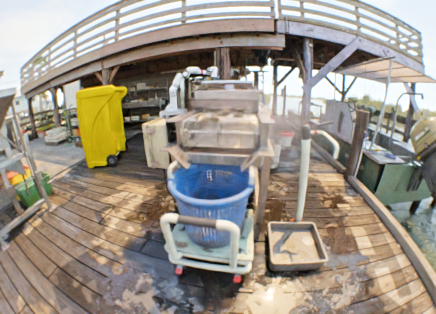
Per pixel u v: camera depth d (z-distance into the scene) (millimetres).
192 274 926
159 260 1011
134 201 1671
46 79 3503
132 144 3632
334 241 1075
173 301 731
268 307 686
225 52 2987
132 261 968
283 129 4926
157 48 3093
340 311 546
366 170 1761
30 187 1244
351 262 848
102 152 2402
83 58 3116
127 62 3537
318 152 3028
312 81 3081
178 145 1028
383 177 1508
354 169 1864
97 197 1660
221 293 798
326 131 2982
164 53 3117
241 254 802
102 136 2325
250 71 7067
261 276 899
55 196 1544
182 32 2694
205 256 806
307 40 2890
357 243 992
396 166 1424
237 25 2520
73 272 742
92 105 2110
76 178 2038
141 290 768
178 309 685
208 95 1253
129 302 670
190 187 1043
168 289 804
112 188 1877
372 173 1623
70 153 3097
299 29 2775
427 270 406
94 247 1011
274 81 7307
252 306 704
